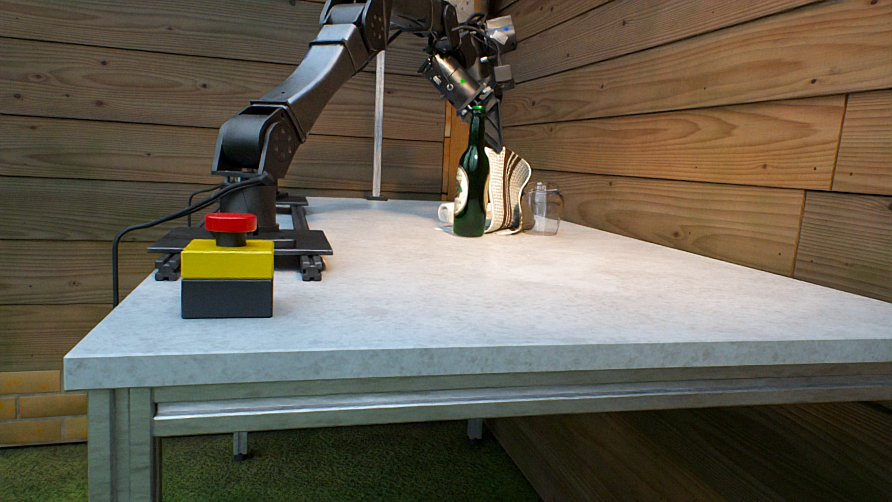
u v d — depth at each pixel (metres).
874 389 0.591
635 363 0.515
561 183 1.689
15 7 1.782
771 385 0.573
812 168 0.907
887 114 0.804
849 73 0.852
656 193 1.269
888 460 0.795
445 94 1.192
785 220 0.951
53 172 1.861
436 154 2.135
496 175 1.211
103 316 1.953
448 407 0.492
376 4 0.921
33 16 1.794
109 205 1.911
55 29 1.811
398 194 2.123
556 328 0.539
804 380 0.582
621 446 1.386
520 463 1.935
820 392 0.577
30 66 1.811
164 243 0.711
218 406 0.458
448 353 0.475
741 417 1.032
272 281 0.521
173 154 1.933
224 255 0.508
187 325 0.492
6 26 1.782
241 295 0.516
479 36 1.394
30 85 1.816
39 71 1.817
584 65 1.575
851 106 0.854
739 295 0.726
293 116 0.795
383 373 0.465
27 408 1.937
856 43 0.845
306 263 0.675
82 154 1.873
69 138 1.860
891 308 0.700
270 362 0.444
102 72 1.855
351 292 0.636
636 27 1.346
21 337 1.906
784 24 0.965
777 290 0.770
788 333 0.565
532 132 1.885
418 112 2.097
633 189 1.350
